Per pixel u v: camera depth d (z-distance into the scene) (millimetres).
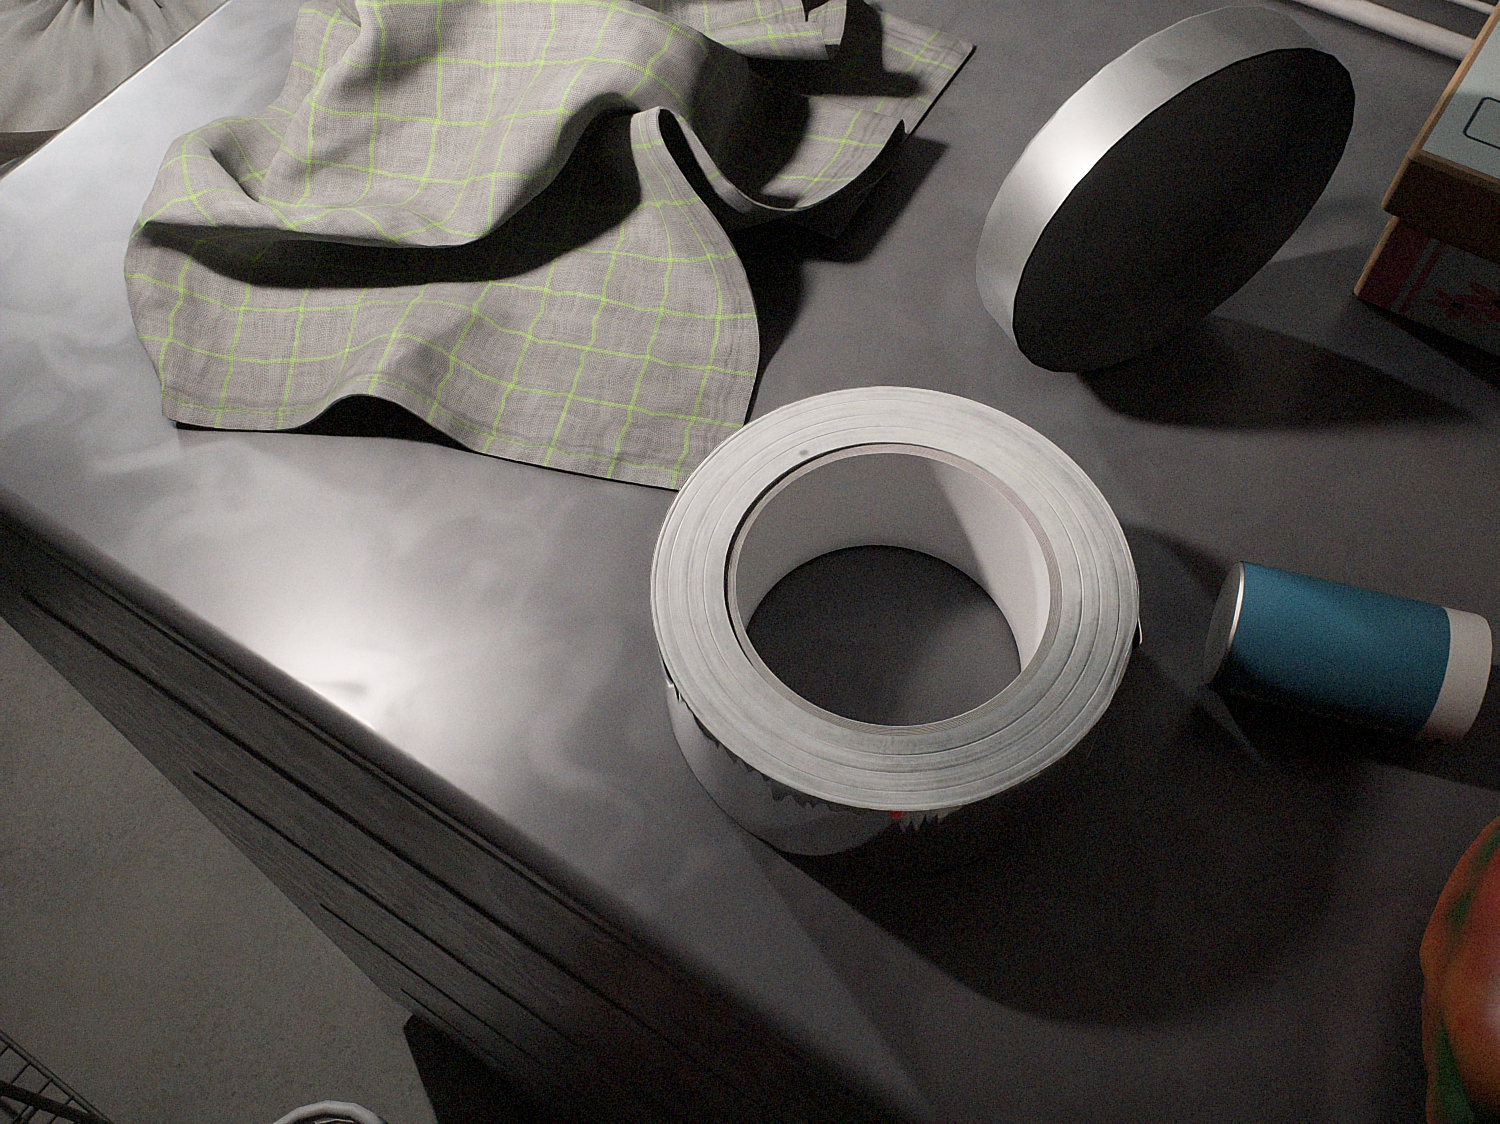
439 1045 1284
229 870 1372
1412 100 487
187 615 392
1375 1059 326
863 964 339
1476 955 287
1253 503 404
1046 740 316
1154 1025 331
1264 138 406
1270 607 347
